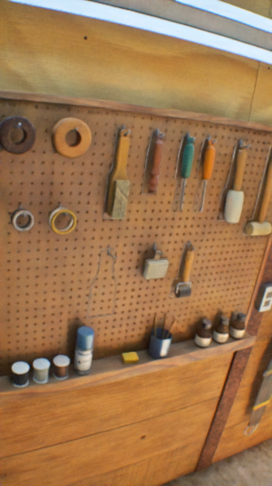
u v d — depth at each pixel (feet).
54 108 2.815
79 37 2.781
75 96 2.953
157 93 3.256
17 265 3.180
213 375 5.308
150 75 3.161
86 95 2.989
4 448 4.072
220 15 2.922
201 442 5.956
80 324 3.724
